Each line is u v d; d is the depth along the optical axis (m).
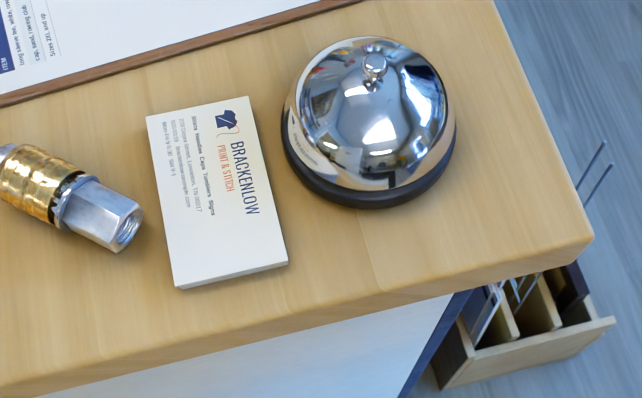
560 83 1.478
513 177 0.356
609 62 1.499
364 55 0.325
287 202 0.350
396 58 0.326
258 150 0.351
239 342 0.350
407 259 0.339
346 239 0.343
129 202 0.326
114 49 0.382
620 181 1.390
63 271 0.336
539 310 1.054
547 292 1.030
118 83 0.377
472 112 0.371
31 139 0.364
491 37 0.389
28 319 0.327
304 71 0.338
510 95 0.375
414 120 0.320
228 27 0.388
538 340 1.029
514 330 1.008
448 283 0.349
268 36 0.389
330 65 0.328
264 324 0.333
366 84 0.317
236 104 0.362
